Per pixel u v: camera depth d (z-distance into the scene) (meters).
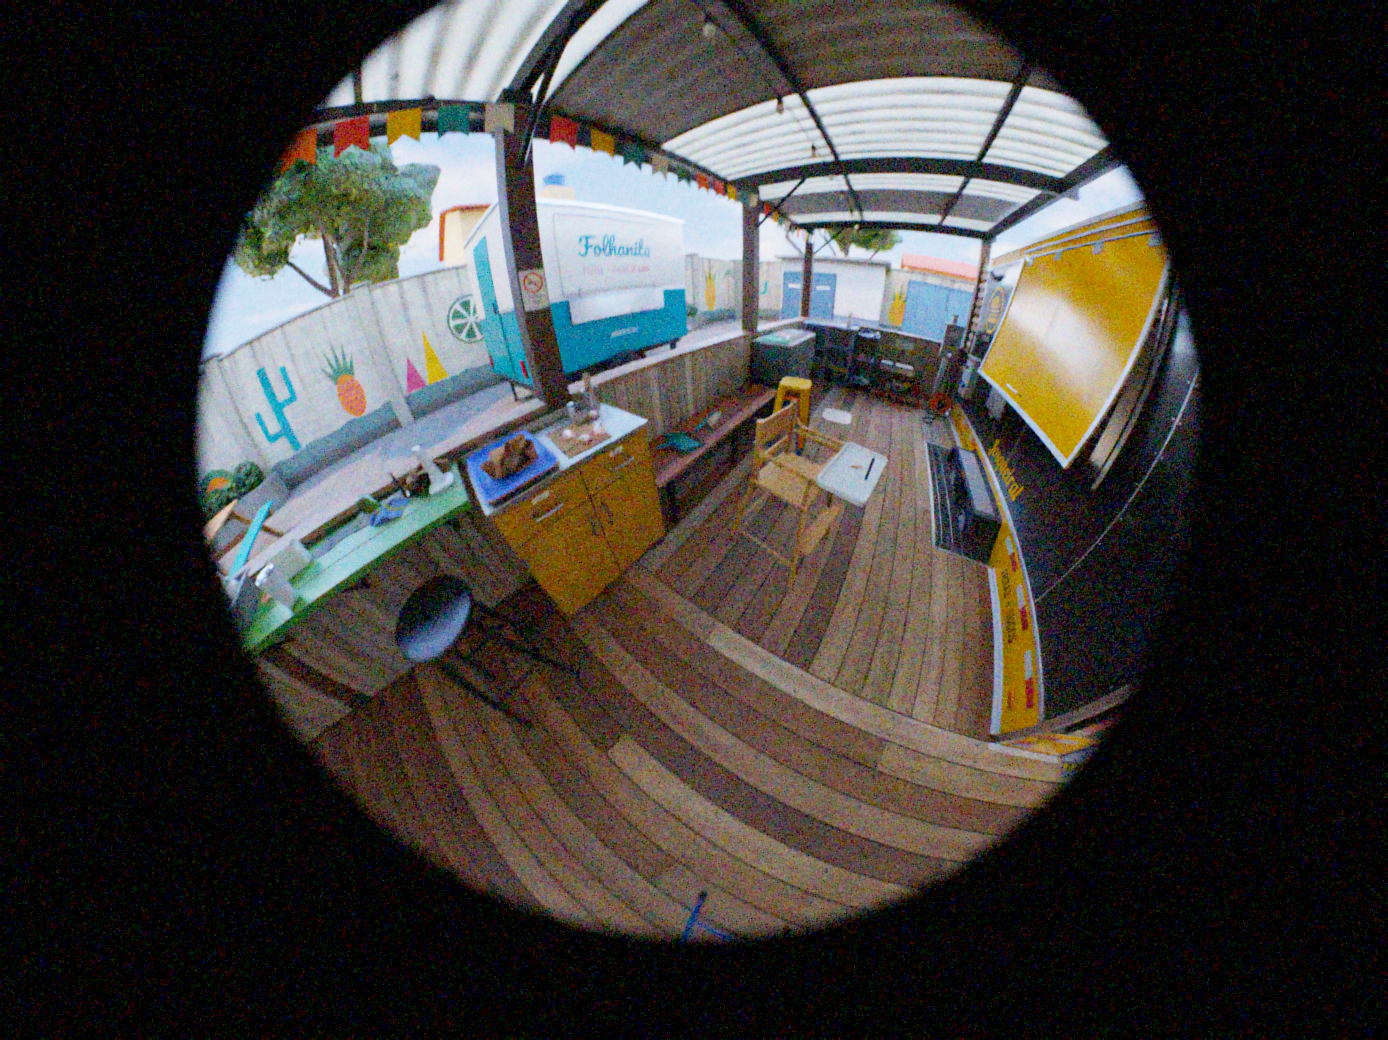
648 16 0.332
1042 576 0.669
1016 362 1.235
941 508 1.720
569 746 0.657
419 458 0.657
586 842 0.318
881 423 2.948
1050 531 0.724
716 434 1.972
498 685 0.821
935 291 6.815
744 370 2.864
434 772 0.354
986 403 1.895
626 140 1.235
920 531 1.550
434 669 0.783
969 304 6.207
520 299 0.956
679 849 0.335
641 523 1.424
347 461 2.516
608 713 0.818
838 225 3.230
